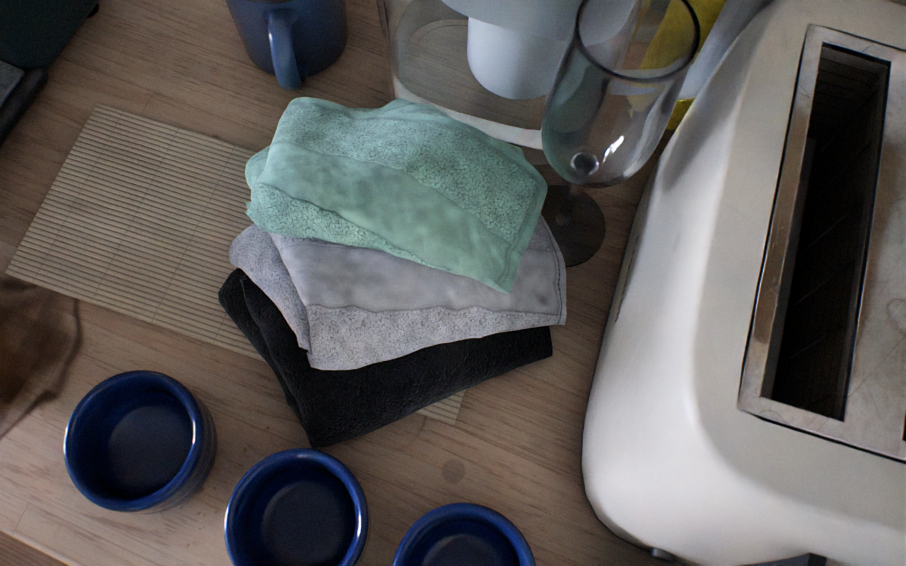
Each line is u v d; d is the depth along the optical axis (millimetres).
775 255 336
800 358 378
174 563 471
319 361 448
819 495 304
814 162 443
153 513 461
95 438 472
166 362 513
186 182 552
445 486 487
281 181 447
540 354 504
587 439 466
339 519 469
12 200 551
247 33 544
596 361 500
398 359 475
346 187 450
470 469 491
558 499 485
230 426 499
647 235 452
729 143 357
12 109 552
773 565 326
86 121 573
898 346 323
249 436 497
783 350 404
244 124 573
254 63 584
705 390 318
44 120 573
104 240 537
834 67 387
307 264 457
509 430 499
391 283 457
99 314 524
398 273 460
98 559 471
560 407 504
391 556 473
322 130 494
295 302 462
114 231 539
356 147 473
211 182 552
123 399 479
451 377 481
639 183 559
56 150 565
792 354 390
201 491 485
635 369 379
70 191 549
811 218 421
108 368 511
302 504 472
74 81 585
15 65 561
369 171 456
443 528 462
